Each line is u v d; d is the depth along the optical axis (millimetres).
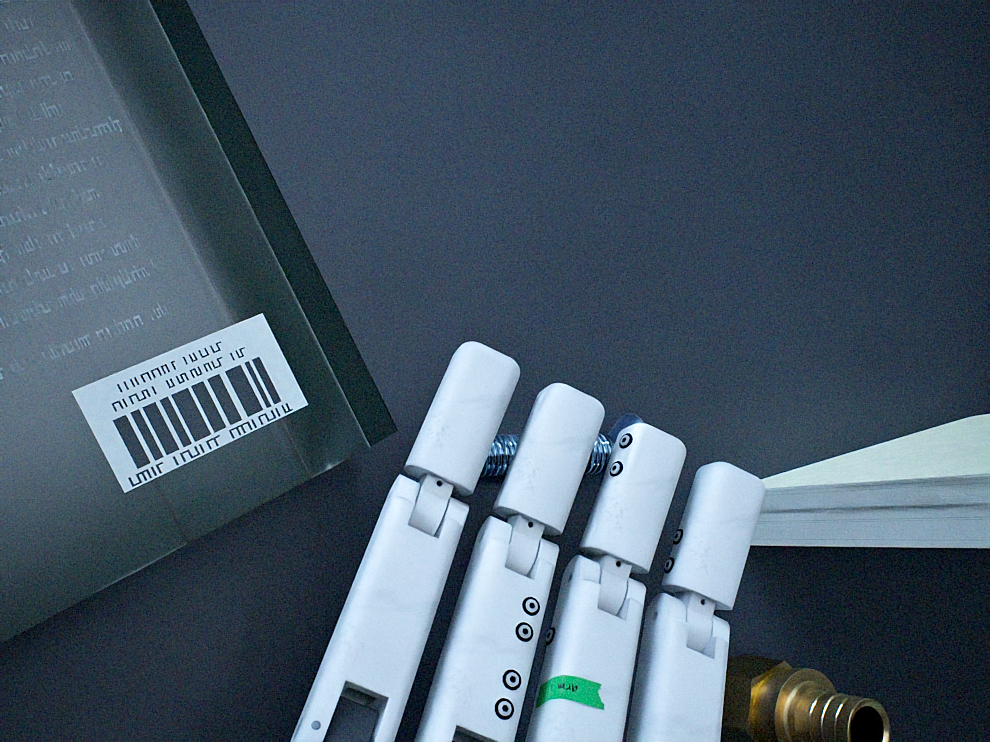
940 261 367
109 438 161
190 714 198
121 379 164
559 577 251
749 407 299
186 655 199
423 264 245
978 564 347
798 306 319
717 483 178
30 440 155
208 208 177
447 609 232
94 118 169
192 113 179
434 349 243
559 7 285
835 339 326
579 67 285
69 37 169
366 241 238
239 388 174
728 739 265
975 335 371
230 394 173
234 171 182
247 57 229
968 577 343
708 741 155
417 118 252
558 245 270
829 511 249
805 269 324
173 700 196
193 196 176
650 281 286
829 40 354
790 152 331
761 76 329
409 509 157
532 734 151
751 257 311
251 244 181
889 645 314
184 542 165
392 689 138
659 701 157
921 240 363
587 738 147
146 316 168
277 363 179
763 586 289
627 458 174
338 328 190
